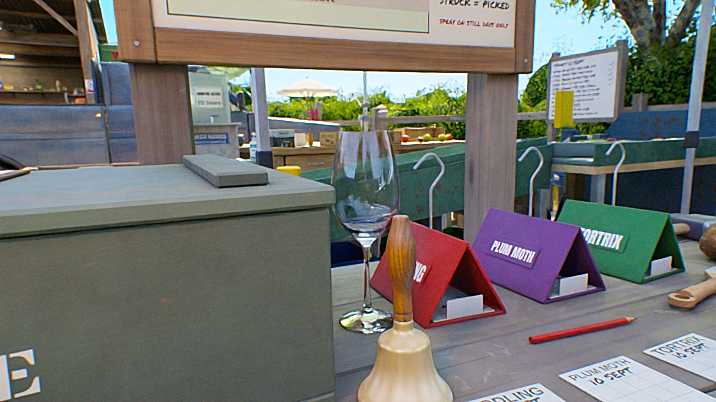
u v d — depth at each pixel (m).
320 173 2.102
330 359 0.398
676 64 5.084
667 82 4.850
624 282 0.705
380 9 0.774
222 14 0.677
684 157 2.302
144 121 0.670
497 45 0.880
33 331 0.306
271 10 0.704
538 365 0.472
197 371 0.353
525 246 0.686
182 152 0.695
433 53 0.819
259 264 0.360
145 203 0.317
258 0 0.694
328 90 11.859
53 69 10.879
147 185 0.400
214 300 0.350
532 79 13.594
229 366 0.362
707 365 0.464
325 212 0.377
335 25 0.747
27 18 9.231
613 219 0.766
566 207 0.843
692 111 2.149
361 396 0.412
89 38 7.659
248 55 0.692
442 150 2.360
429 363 0.404
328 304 0.390
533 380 0.445
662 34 5.429
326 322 0.391
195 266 0.341
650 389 0.424
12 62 10.570
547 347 0.509
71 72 11.025
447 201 2.058
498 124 0.927
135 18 0.628
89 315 0.318
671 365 0.468
